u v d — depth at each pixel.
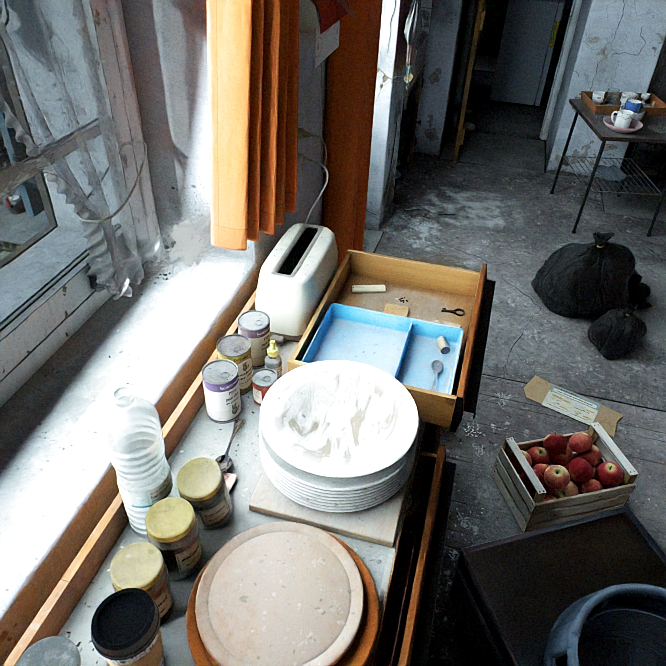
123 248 1.421
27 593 0.928
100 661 0.897
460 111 4.367
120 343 1.353
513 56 5.337
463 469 2.266
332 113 1.982
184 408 1.219
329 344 1.463
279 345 1.475
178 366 1.304
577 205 4.012
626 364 2.768
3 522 0.993
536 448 2.147
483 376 2.674
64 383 1.249
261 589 0.939
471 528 2.071
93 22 1.181
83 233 1.302
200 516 1.027
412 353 1.447
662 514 2.141
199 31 1.300
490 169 4.423
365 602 0.956
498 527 2.077
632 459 2.333
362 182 2.281
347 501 1.045
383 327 1.514
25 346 1.223
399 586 1.129
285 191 1.597
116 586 0.863
